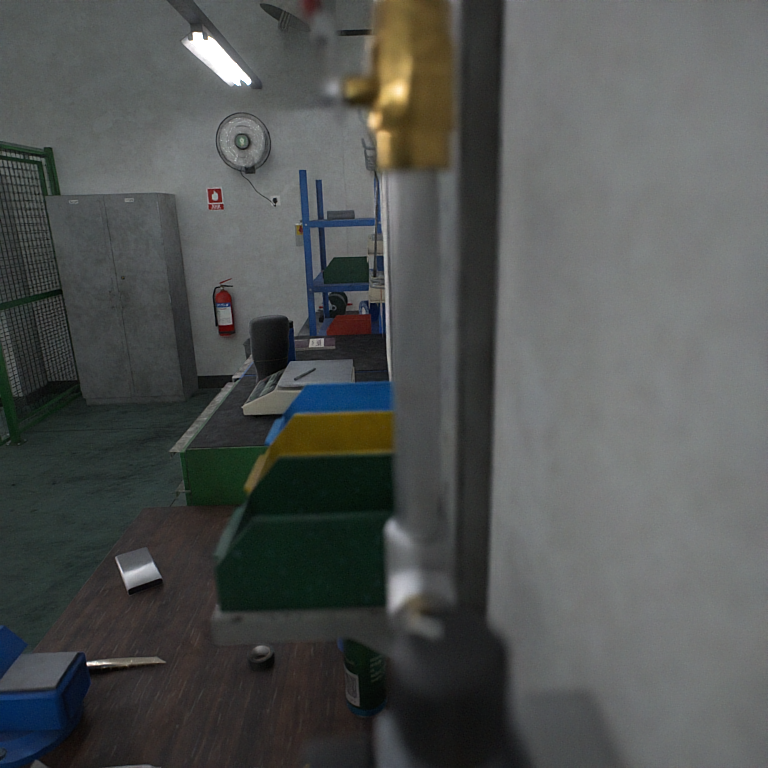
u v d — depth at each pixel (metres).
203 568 1.286
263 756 0.834
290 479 0.503
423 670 0.147
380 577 0.415
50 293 4.994
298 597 0.418
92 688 0.965
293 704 0.921
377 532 0.404
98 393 5.158
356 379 2.161
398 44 0.208
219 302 5.240
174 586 1.226
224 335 5.315
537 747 0.174
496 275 0.319
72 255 4.812
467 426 0.343
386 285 0.792
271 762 0.825
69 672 0.872
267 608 0.420
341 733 0.867
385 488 0.507
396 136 0.219
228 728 0.882
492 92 0.291
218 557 0.425
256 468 0.569
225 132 4.867
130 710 0.920
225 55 3.628
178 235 5.180
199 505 1.614
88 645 1.063
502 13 0.282
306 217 2.855
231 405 1.908
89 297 4.914
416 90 0.211
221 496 1.608
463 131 0.298
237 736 0.868
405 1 0.206
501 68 0.289
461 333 0.329
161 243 4.798
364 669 0.865
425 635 0.157
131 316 4.967
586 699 0.190
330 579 0.414
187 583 1.235
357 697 0.883
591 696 0.191
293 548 0.406
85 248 4.798
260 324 2.004
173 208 5.073
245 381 2.179
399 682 0.152
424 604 0.255
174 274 5.042
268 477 0.502
